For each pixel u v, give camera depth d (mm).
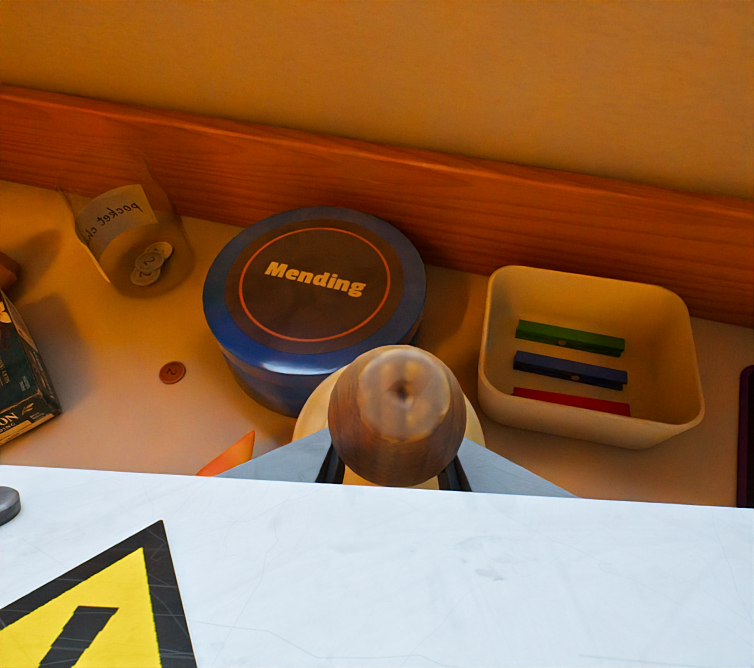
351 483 165
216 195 444
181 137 404
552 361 359
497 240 392
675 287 378
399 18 307
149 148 424
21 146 470
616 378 350
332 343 316
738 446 334
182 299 421
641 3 267
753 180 321
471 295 416
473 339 390
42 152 467
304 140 378
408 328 322
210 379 375
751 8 255
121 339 399
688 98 295
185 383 374
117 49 382
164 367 381
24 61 417
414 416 68
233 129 389
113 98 420
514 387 348
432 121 353
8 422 334
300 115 381
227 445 344
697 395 303
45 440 350
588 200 342
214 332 324
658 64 286
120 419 358
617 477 325
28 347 365
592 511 54
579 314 383
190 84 388
